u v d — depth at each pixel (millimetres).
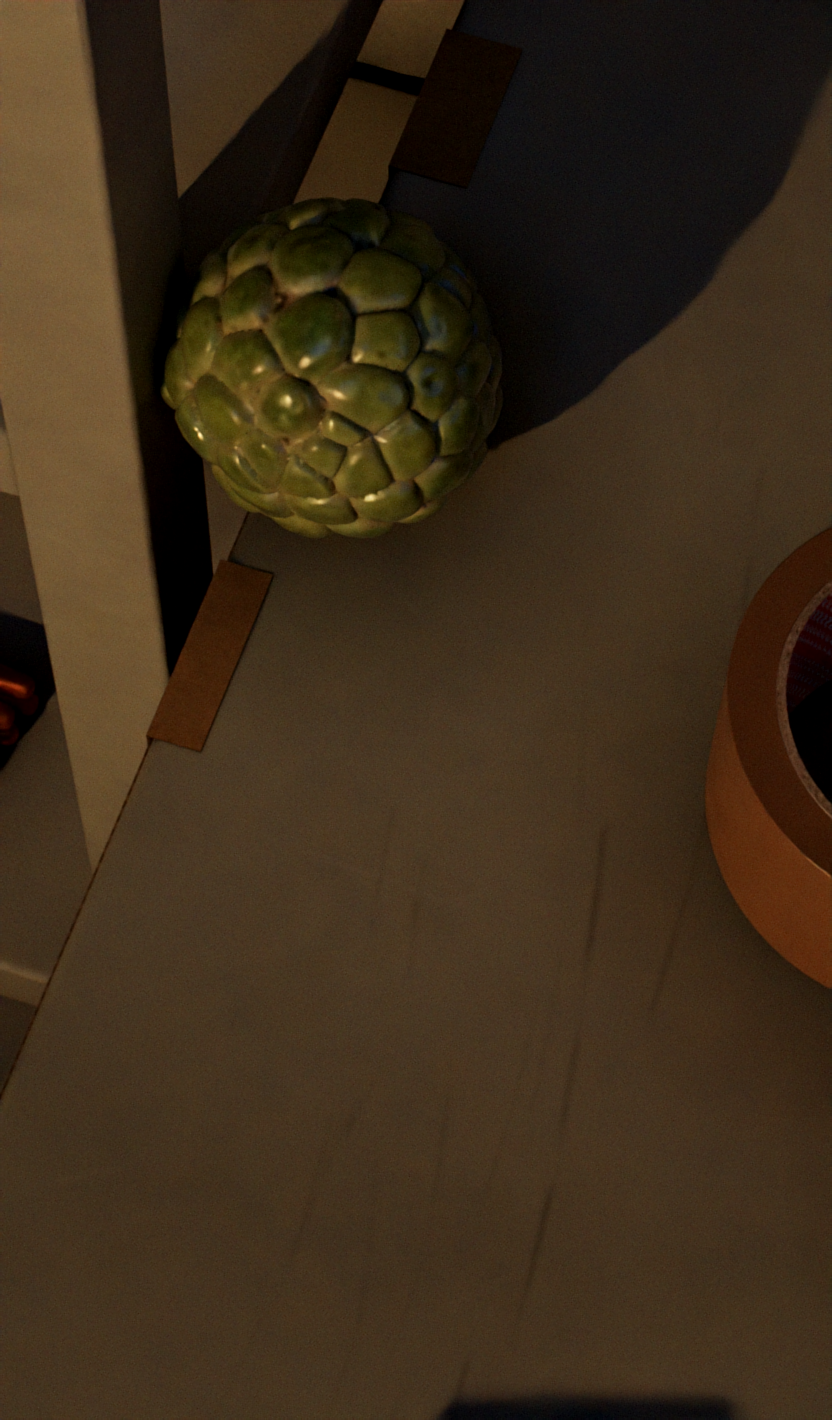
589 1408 629
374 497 695
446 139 807
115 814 899
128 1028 668
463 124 810
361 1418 625
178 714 710
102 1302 635
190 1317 635
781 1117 665
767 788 646
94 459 730
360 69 1280
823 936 657
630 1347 636
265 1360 631
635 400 765
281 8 816
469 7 833
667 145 810
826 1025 677
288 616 726
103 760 870
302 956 680
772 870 655
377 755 708
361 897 688
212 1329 634
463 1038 671
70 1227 644
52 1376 627
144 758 707
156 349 709
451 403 693
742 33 833
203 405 692
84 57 601
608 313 779
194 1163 653
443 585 733
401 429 686
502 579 735
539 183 801
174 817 696
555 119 813
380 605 729
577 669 723
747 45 831
